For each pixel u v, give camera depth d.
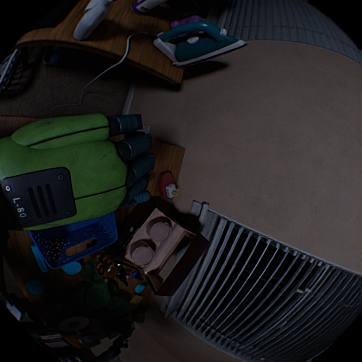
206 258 0.650
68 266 0.329
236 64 0.513
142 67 0.391
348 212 0.298
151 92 0.849
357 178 0.277
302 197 0.405
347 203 0.302
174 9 0.316
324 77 0.304
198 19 0.307
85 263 0.407
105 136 0.079
